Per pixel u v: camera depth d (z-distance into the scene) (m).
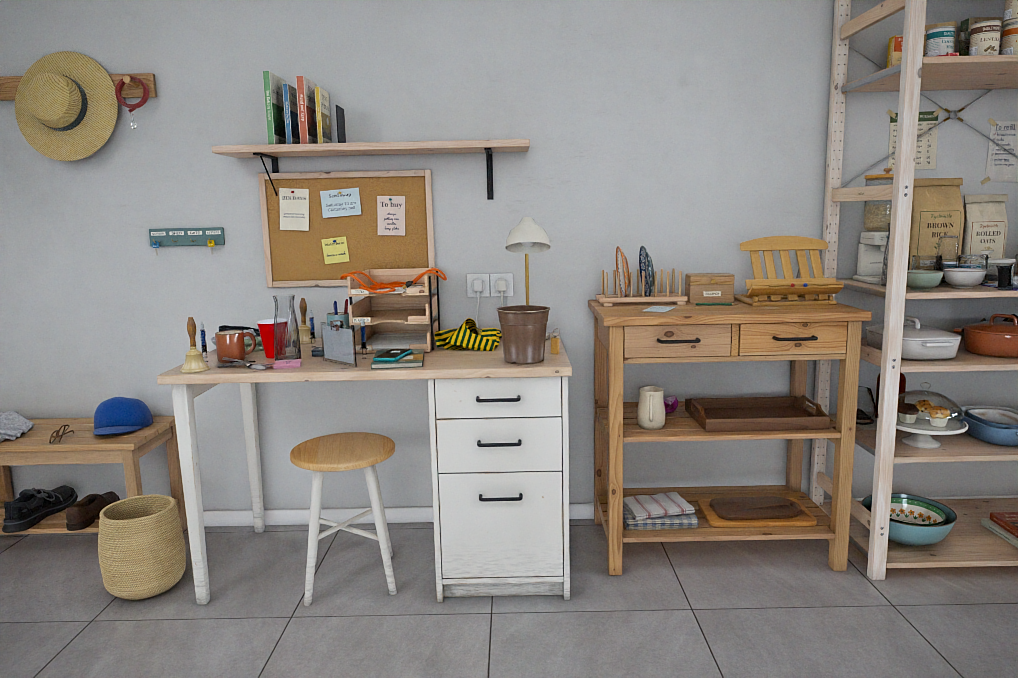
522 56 2.513
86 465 2.767
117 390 2.717
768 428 2.310
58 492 2.657
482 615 2.135
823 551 2.486
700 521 2.443
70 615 2.183
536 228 2.218
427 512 2.787
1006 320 2.569
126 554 2.193
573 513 2.787
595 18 2.492
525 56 2.513
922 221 2.473
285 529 2.755
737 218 2.607
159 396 2.720
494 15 2.490
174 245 2.612
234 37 2.503
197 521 2.180
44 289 2.652
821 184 2.587
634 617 2.107
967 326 2.361
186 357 2.105
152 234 2.605
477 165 2.576
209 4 2.485
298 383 2.712
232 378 2.068
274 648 1.996
